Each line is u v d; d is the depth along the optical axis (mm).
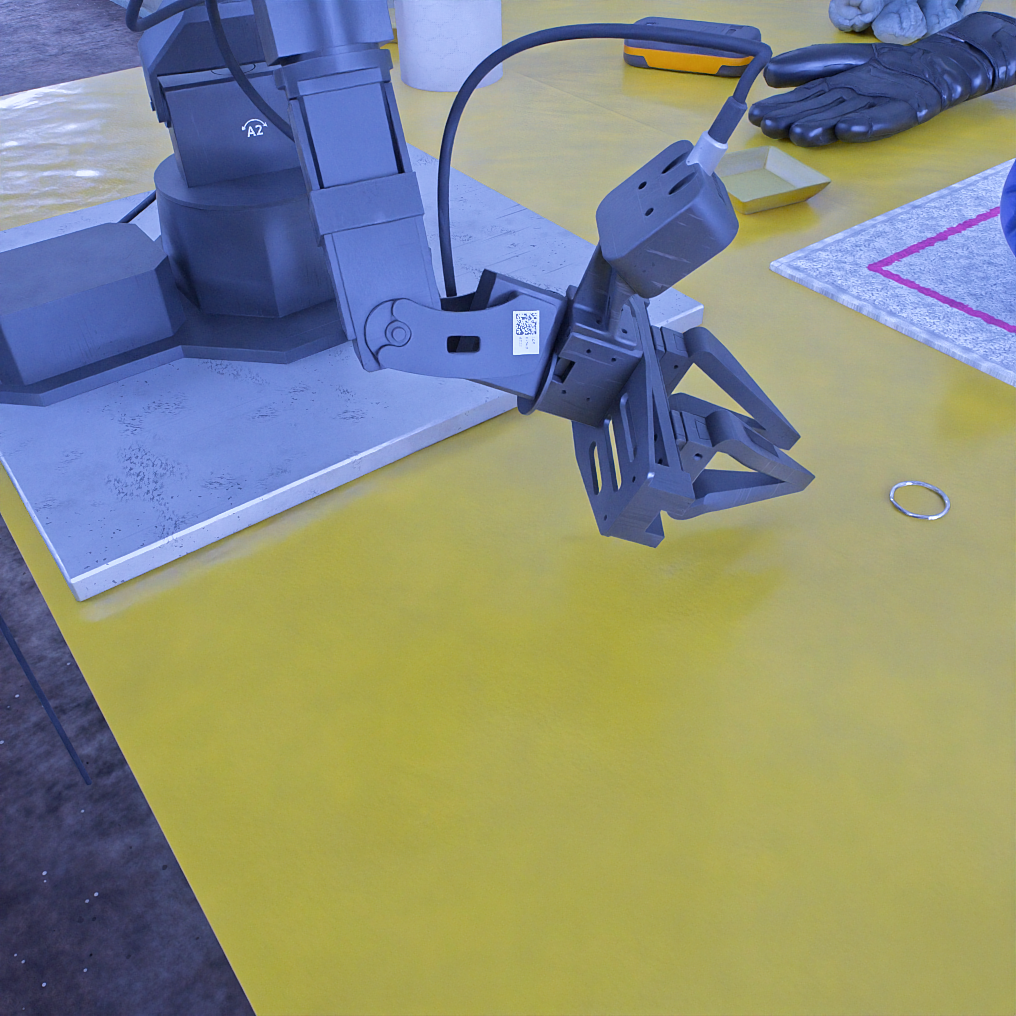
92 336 570
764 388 586
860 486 515
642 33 352
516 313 394
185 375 583
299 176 600
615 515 396
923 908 341
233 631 447
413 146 852
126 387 574
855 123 835
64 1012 1051
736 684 418
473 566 476
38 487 505
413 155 836
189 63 542
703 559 476
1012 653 427
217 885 354
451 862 359
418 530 497
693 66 1019
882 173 823
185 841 368
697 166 359
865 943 333
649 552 481
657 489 383
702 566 472
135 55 3684
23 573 1568
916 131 893
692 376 597
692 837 364
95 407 559
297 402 559
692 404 486
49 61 3651
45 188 840
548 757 392
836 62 927
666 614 449
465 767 389
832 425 556
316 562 481
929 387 583
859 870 353
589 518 501
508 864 358
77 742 1317
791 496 510
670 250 363
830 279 677
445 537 492
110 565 462
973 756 388
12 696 1379
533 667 427
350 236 375
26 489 504
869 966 327
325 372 582
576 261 682
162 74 543
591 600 457
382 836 367
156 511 489
